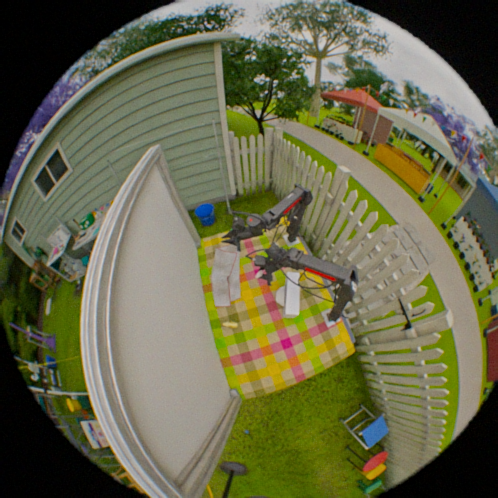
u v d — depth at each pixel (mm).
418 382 394
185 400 242
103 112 506
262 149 1813
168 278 469
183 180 1828
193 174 1808
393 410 510
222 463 497
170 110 979
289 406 988
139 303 267
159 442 79
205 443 161
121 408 66
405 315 667
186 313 523
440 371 258
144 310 277
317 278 919
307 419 878
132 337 200
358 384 1028
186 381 301
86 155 750
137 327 229
